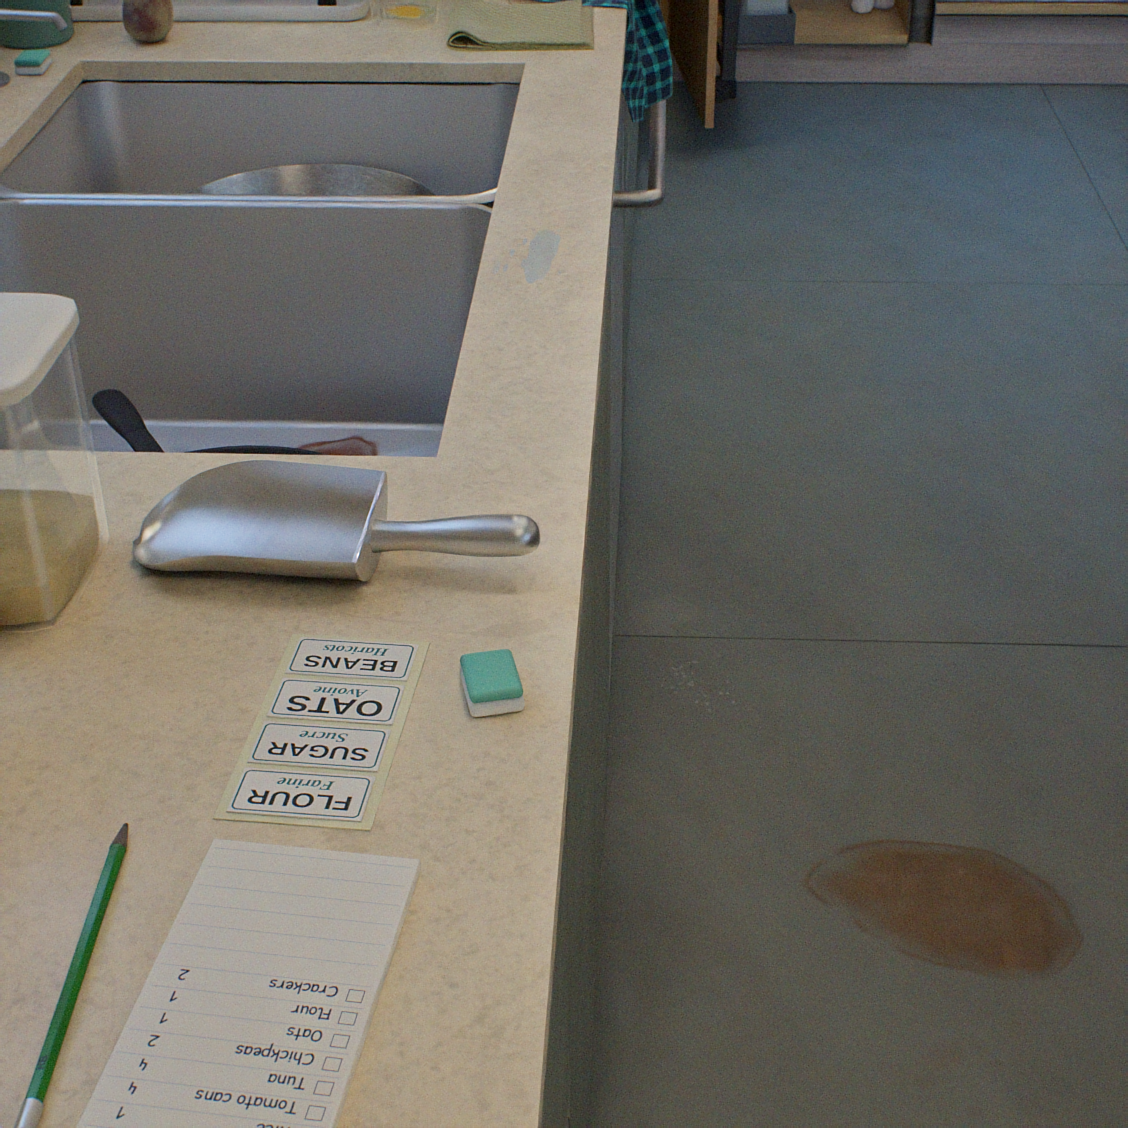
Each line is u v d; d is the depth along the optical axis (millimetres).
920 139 4134
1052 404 3046
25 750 823
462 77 1680
